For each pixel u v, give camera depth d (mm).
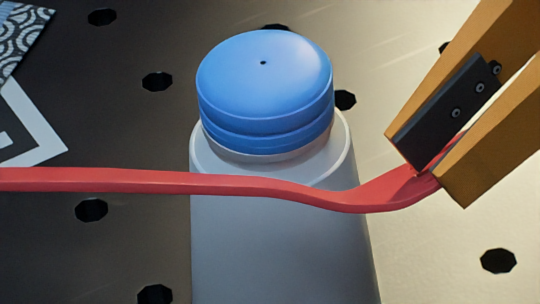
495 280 520
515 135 393
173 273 533
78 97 606
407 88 595
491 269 537
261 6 640
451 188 393
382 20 627
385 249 534
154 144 582
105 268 537
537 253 527
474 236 535
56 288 532
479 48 405
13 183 391
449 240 535
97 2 650
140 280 532
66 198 564
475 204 547
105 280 533
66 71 618
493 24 404
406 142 404
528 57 417
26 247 547
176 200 559
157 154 578
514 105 387
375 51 613
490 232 536
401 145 404
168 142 582
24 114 600
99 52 625
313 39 621
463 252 530
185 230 548
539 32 415
